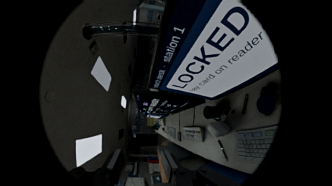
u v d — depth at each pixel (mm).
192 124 673
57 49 477
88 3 588
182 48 122
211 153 385
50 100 479
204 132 504
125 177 1979
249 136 190
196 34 92
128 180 1840
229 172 214
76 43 801
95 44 1372
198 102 385
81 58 1047
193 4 54
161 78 220
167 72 192
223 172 236
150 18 4521
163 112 747
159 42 117
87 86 1404
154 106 528
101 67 1915
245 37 66
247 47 78
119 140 3979
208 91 255
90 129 1482
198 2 50
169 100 380
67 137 726
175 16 73
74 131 929
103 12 1122
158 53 140
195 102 386
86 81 1346
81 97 1215
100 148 1800
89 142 1335
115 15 1704
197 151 523
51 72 473
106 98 2517
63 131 669
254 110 201
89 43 1146
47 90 439
